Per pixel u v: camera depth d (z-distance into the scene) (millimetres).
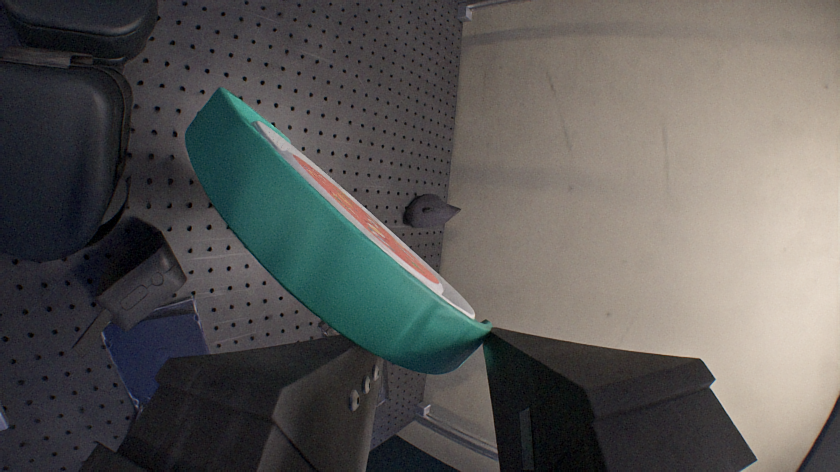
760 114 314
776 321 300
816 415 213
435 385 814
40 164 79
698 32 369
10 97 56
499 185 693
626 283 518
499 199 694
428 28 530
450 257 779
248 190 67
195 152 75
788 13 232
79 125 91
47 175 84
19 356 111
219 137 73
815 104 234
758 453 274
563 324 601
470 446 611
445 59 591
